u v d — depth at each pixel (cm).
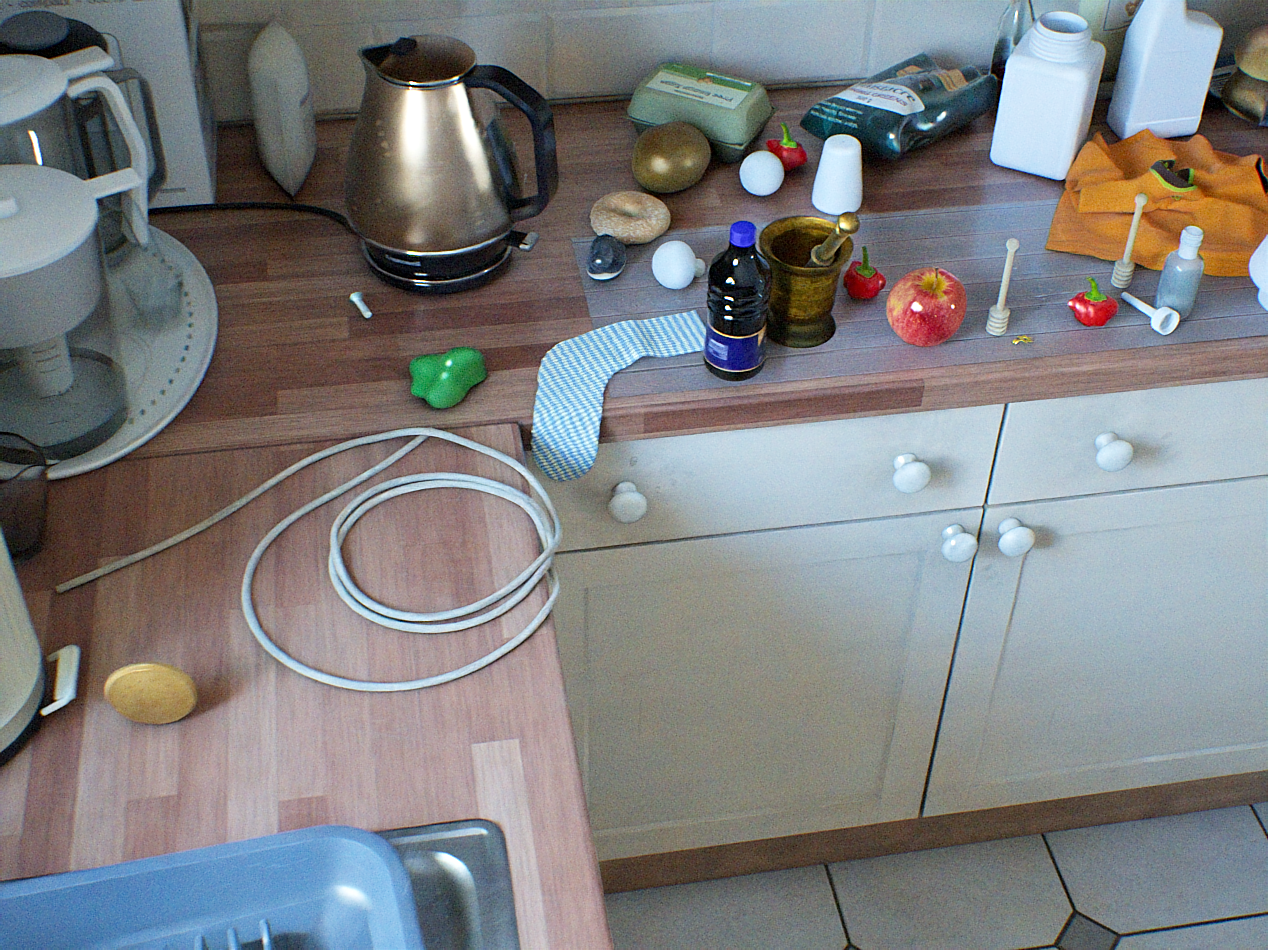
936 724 205.7
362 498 150.0
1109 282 178.7
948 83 196.0
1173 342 171.0
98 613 139.5
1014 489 180.6
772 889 227.5
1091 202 187.5
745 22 201.9
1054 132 189.6
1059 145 190.3
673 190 187.4
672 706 195.3
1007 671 202.2
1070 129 188.6
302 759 128.6
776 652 192.2
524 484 152.7
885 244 183.0
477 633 138.9
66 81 152.8
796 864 229.3
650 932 222.0
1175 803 236.1
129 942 115.3
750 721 199.7
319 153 194.5
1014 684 204.1
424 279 172.3
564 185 190.7
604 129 200.2
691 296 174.9
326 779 127.3
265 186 189.0
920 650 195.7
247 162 192.7
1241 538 193.6
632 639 186.3
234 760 128.4
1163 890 228.9
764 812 211.7
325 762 128.5
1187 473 183.8
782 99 206.6
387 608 139.9
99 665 135.2
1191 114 199.7
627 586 180.6
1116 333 171.9
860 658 195.6
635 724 196.2
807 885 228.1
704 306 173.6
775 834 215.0
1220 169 190.4
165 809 124.8
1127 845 234.3
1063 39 184.7
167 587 141.9
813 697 198.8
